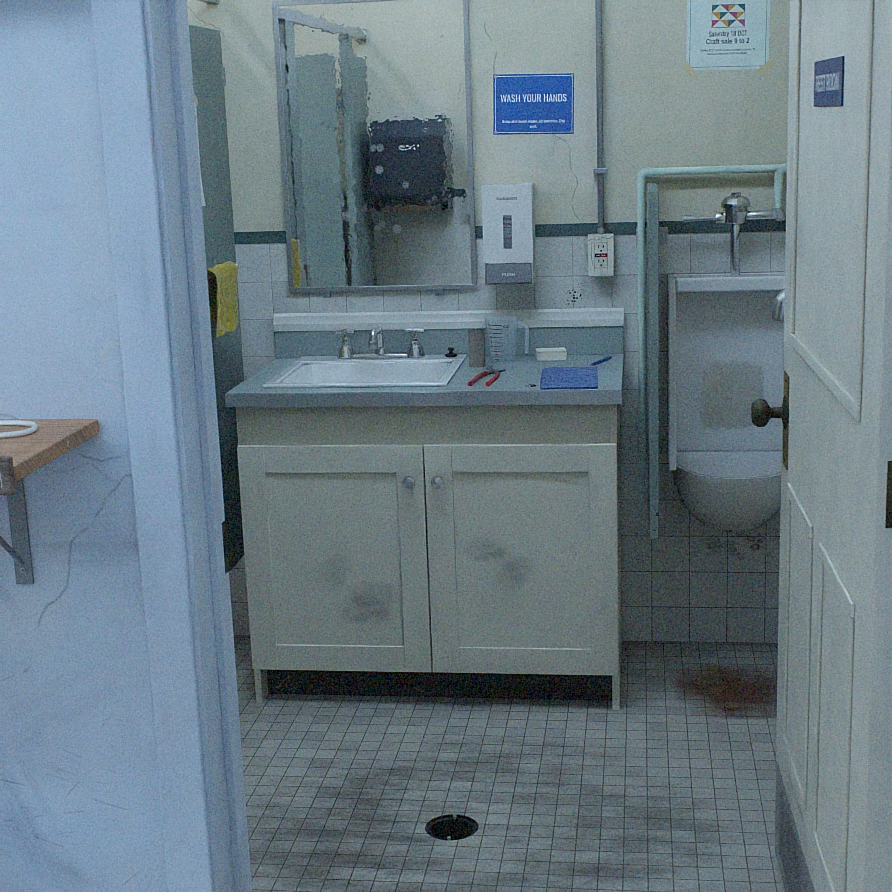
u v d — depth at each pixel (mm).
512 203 3829
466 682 3810
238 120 3985
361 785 3339
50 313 1766
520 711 3721
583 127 3866
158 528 1799
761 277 3790
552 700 3783
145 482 1787
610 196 3899
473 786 3314
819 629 2287
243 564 4290
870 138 1846
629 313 3965
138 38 1660
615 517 3569
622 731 3579
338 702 3820
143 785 1901
